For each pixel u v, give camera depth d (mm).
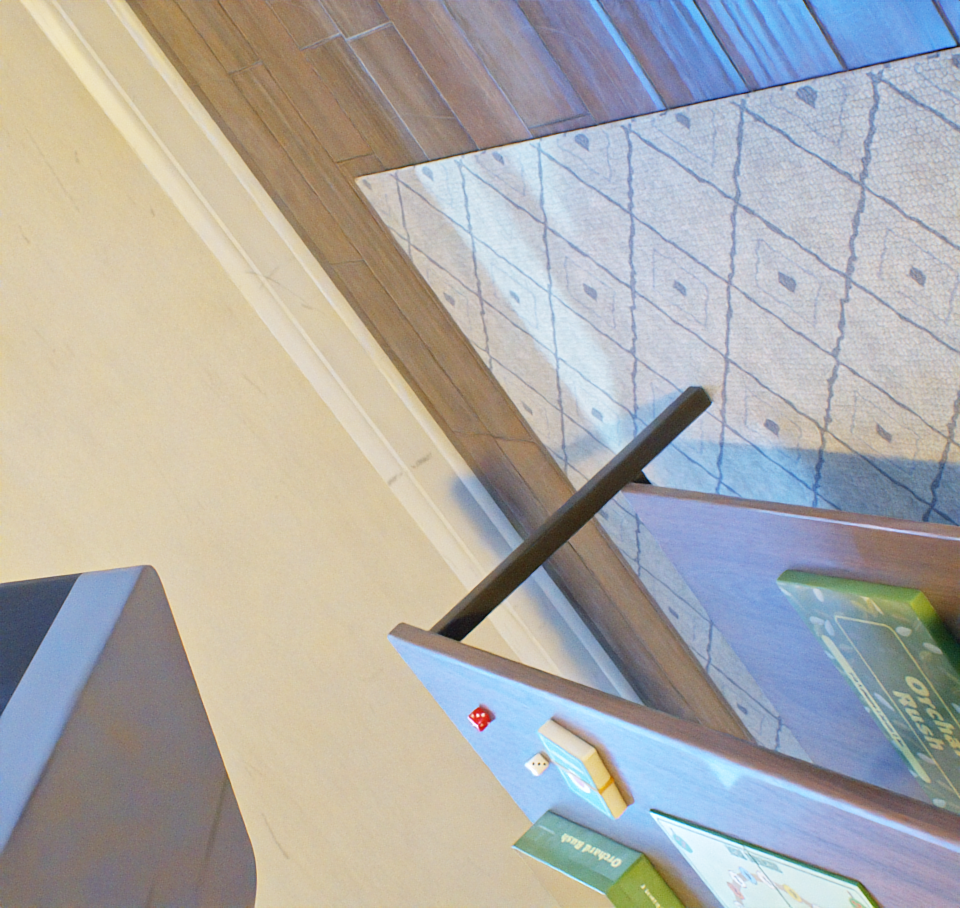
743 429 1944
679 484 2175
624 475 1902
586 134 1761
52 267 2503
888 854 1176
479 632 2806
